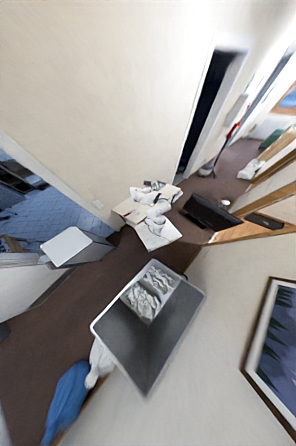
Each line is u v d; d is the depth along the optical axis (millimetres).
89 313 1345
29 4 308
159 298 1211
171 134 1169
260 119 3831
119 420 593
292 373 293
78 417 892
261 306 466
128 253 1781
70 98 485
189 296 921
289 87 3124
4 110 393
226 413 337
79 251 1007
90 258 1364
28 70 373
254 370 349
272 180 1571
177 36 605
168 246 1823
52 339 1223
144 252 1779
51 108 466
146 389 573
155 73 655
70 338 1221
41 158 555
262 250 721
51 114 478
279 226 1955
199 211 1805
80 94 498
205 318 663
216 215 1552
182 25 587
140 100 702
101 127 651
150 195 566
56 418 775
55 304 1414
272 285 498
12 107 400
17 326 1301
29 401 990
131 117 737
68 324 1292
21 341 1224
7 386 1045
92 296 1449
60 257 980
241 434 292
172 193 1473
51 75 411
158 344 768
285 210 1791
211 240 1853
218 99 1483
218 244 1340
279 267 550
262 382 319
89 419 777
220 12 676
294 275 473
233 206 2164
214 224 1713
